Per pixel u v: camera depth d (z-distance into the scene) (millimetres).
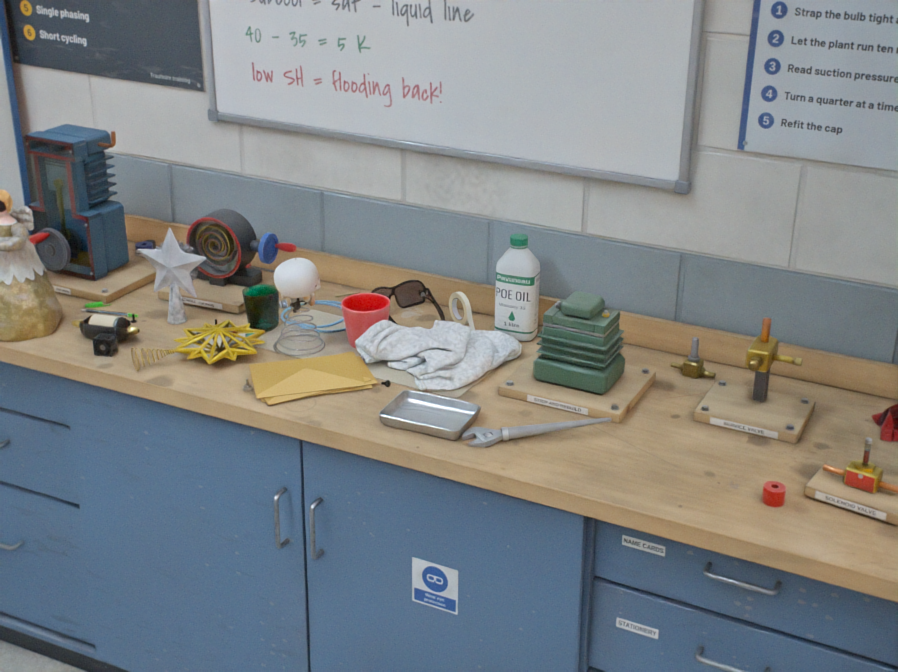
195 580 2766
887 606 2080
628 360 2705
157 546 2783
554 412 2480
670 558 2236
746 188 2556
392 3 2750
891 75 2354
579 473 2266
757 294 2625
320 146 2985
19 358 2720
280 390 2520
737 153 2542
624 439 2384
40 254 3014
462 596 2440
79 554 2964
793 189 2514
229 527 2661
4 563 3100
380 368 2646
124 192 3311
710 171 2577
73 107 3285
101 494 2804
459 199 2865
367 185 2964
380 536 2480
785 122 2470
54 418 2836
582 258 2778
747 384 2608
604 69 2586
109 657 2992
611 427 2427
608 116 2618
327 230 3063
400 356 2632
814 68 2411
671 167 2596
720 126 2535
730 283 2643
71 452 2851
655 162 2608
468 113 2761
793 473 2280
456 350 2618
